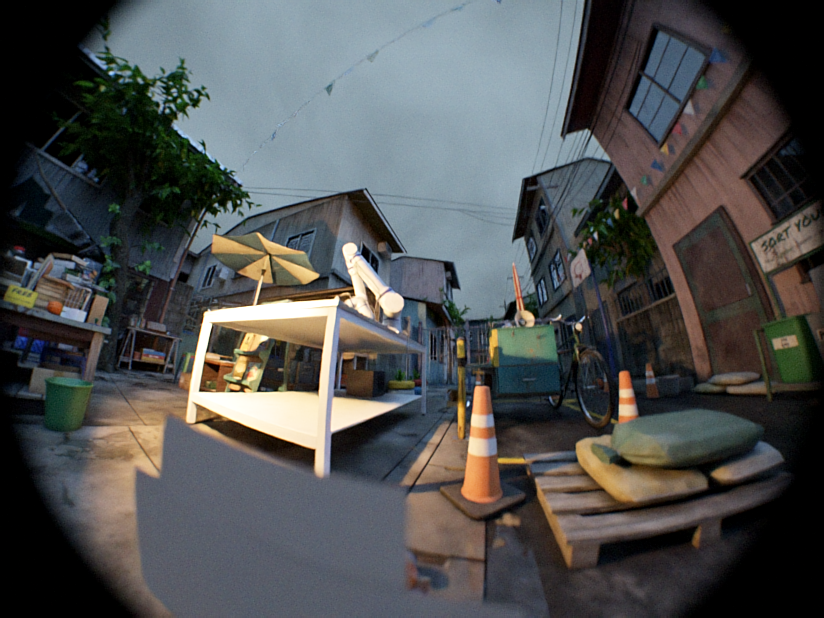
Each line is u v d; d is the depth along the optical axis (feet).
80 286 2.316
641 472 1.215
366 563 0.365
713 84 2.774
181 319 11.226
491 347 7.728
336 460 3.242
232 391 6.116
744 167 2.910
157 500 0.478
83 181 5.102
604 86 8.268
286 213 22.990
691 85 3.498
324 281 17.048
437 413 8.056
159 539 0.415
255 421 2.791
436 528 1.652
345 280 18.630
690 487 0.886
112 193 6.710
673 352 7.230
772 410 1.660
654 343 8.626
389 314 5.543
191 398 3.457
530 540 1.330
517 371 5.791
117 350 7.231
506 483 2.375
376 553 0.374
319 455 2.357
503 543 1.354
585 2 4.675
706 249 5.046
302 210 21.927
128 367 7.577
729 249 4.051
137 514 0.460
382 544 0.382
